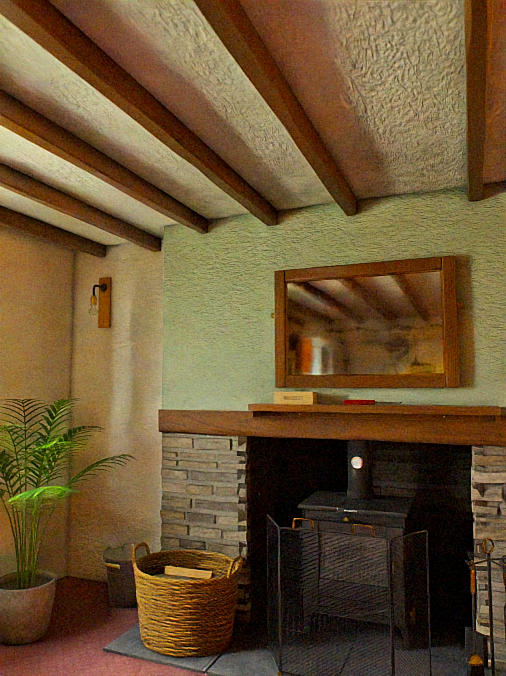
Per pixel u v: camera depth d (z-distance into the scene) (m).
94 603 3.089
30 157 2.216
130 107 1.656
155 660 2.433
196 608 2.447
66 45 1.364
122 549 3.115
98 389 3.554
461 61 1.554
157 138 1.866
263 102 1.786
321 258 2.784
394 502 2.761
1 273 3.124
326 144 2.104
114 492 3.446
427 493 3.027
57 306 3.546
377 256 2.673
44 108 1.823
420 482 3.048
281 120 1.745
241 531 2.848
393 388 2.594
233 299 2.957
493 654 2.160
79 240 3.373
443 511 2.984
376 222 2.687
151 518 3.329
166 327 3.106
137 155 2.201
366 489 2.807
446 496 2.984
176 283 3.103
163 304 3.132
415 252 2.604
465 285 2.507
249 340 2.904
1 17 1.369
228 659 2.434
